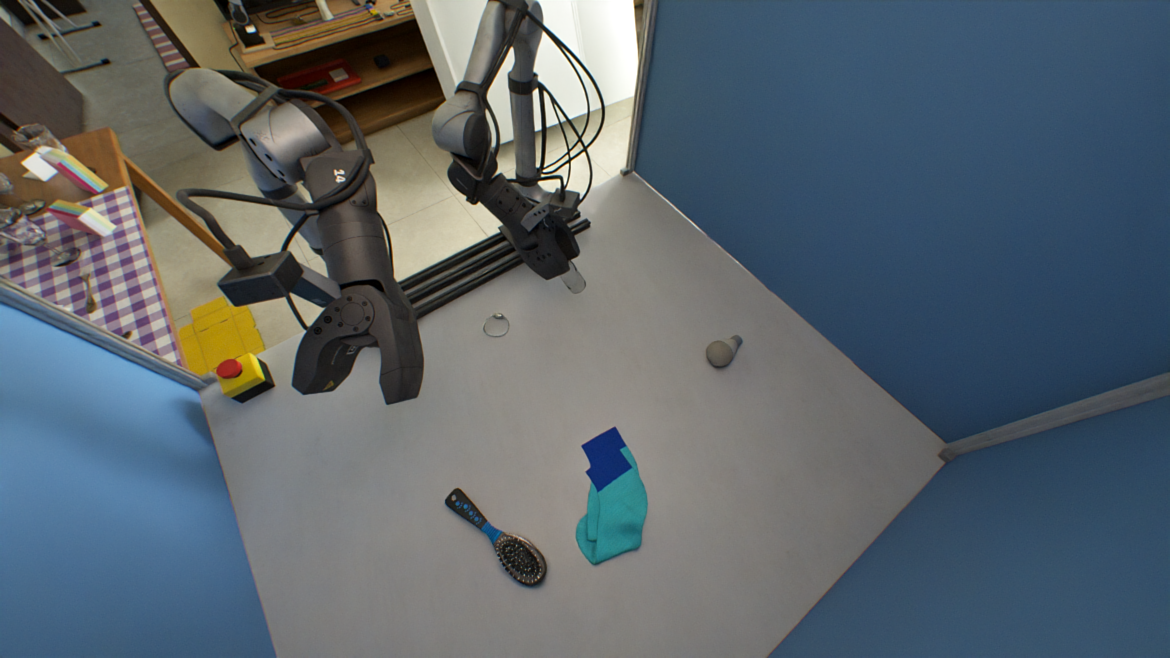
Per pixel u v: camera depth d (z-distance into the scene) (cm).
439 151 254.0
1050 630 36.3
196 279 204.2
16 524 43.9
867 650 50.7
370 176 45.2
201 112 50.4
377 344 45.2
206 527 67.2
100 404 62.3
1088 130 47.6
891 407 87.0
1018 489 57.2
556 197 66.4
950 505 66.3
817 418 85.6
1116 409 57.1
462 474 79.1
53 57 296.5
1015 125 52.2
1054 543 44.4
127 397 67.9
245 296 32.3
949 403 78.5
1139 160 45.8
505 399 86.6
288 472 78.8
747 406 86.6
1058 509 48.4
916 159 62.5
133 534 55.1
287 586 69.8
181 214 168.7
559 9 218.2
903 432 84.4
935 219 64.6
